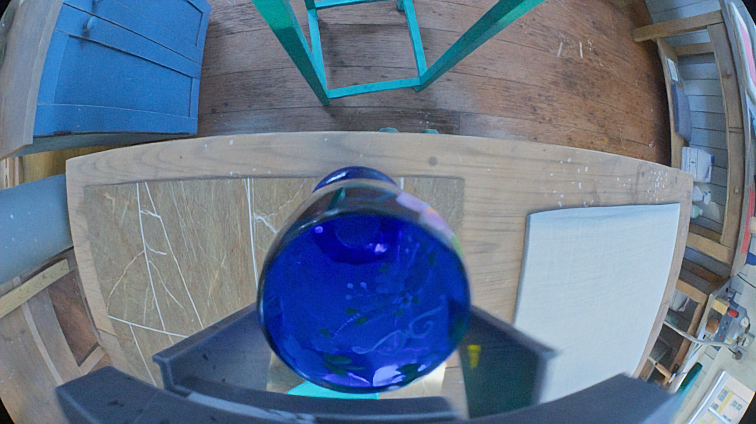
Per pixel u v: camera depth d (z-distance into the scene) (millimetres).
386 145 232
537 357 53
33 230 154
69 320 1142
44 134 244
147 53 570
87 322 1155
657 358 964
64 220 227
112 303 235
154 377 256
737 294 506
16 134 167
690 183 272
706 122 821
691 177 270
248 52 1008
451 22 1043
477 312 93
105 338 246
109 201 216
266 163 228
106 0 299
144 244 227
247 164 226
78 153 645
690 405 585
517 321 269
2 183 274
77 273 902
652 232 269
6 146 162
